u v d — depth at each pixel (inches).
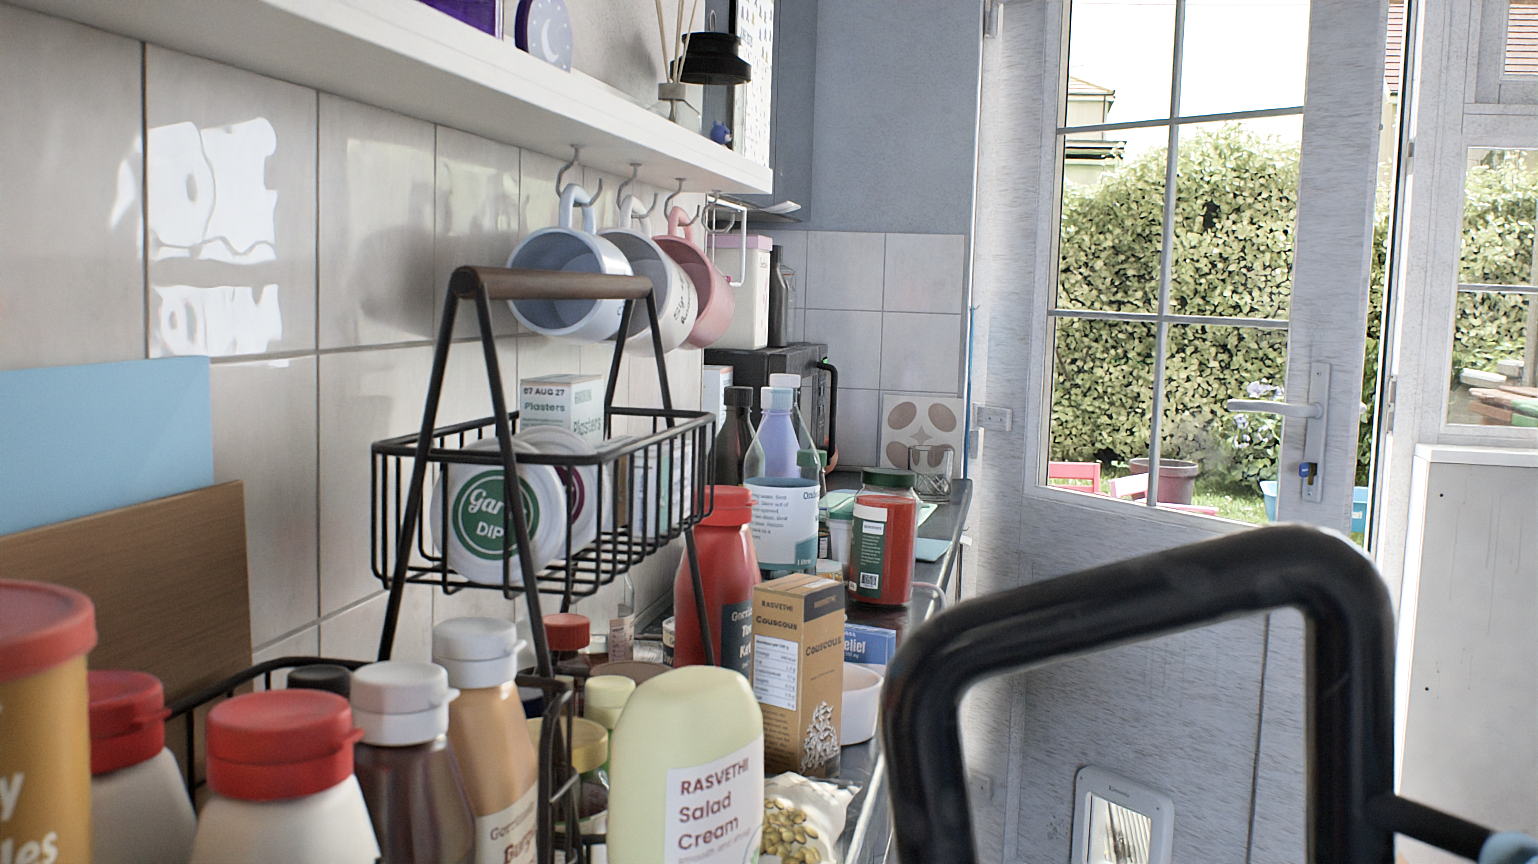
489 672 24.10
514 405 42.32
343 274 31.27
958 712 16.97
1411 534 103.56
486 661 24.05
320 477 30.71
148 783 18.98
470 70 27.33
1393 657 15.82
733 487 41.93
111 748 18.30
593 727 29.83
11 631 14.10
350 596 32.39
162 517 24.37
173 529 24.70
